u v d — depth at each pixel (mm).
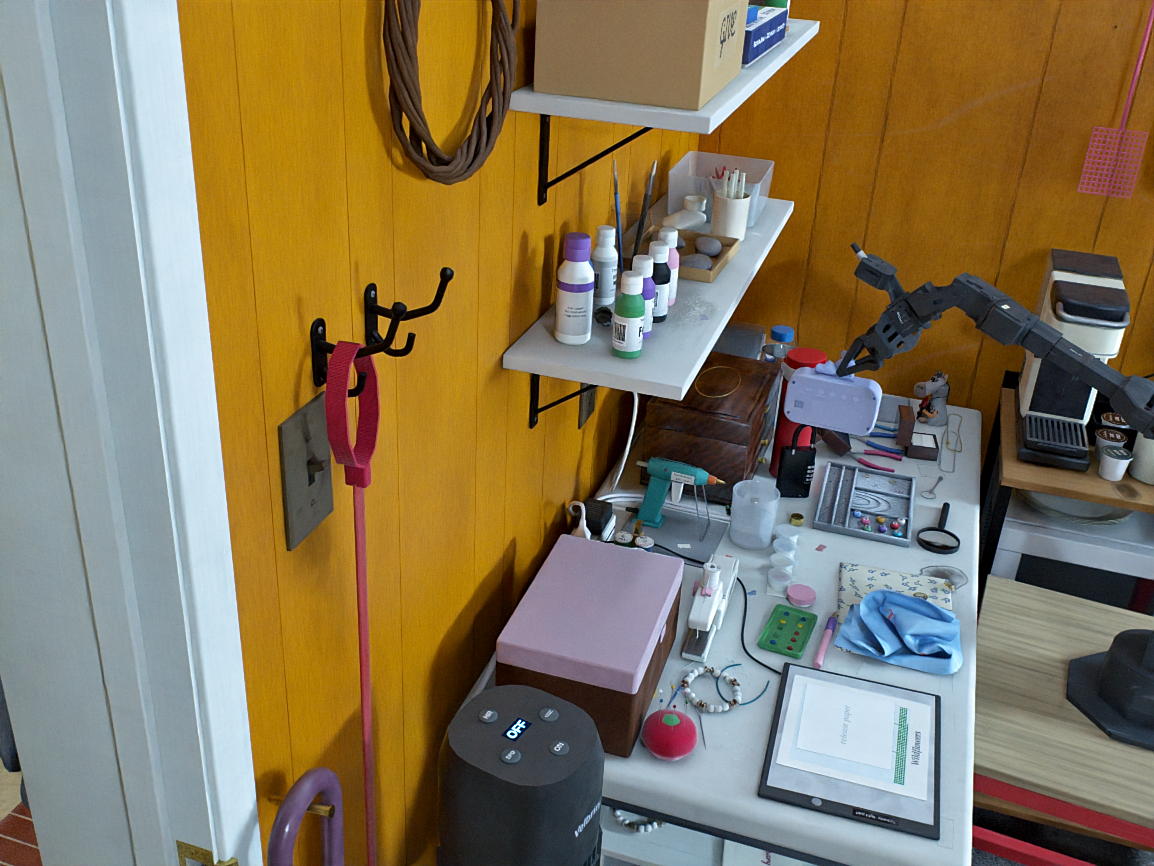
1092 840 2252
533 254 1393
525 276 1380
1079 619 1780
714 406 1831
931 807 1287
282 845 925
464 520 1335
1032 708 1586
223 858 920
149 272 697
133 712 853
